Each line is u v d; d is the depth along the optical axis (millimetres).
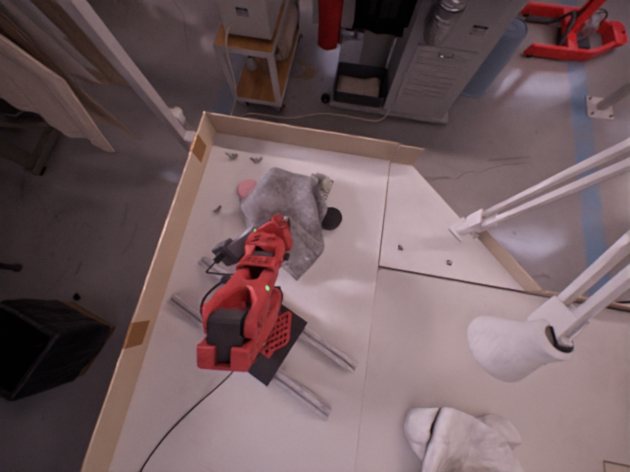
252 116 1596
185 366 451
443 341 468
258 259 317
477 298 488
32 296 1304
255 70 1563
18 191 1448
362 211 530
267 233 391
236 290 262
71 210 1423
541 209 1464
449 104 1444
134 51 1713
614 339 473
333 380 449
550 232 1429
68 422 1166
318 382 448
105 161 1503
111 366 1227
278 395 442
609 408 444
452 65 1210
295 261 475
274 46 1210
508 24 1018
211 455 418
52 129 1490
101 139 997
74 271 1338
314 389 445
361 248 510
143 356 451
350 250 509
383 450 423
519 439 398
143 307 429
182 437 424
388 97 1471
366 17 992
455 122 1606
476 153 1551
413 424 412
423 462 387
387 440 427
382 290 490
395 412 438
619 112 1642
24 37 750
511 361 294
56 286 1318
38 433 1153
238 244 391
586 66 1734
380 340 467
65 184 1462
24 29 738
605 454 426
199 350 211
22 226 1396
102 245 1376
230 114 1573
